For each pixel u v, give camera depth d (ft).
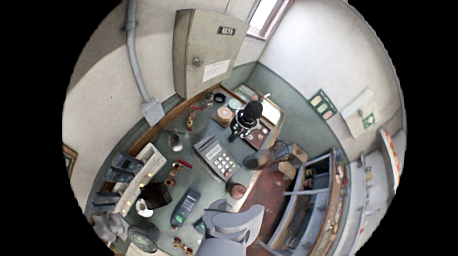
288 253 1.657
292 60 2.194
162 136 1.165
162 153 1.067
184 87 0.910
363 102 1.041
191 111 1.313
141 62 0.430
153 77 0.656
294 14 1.008
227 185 1.168
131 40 0.189
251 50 1.929
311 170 4.020
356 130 1.585
